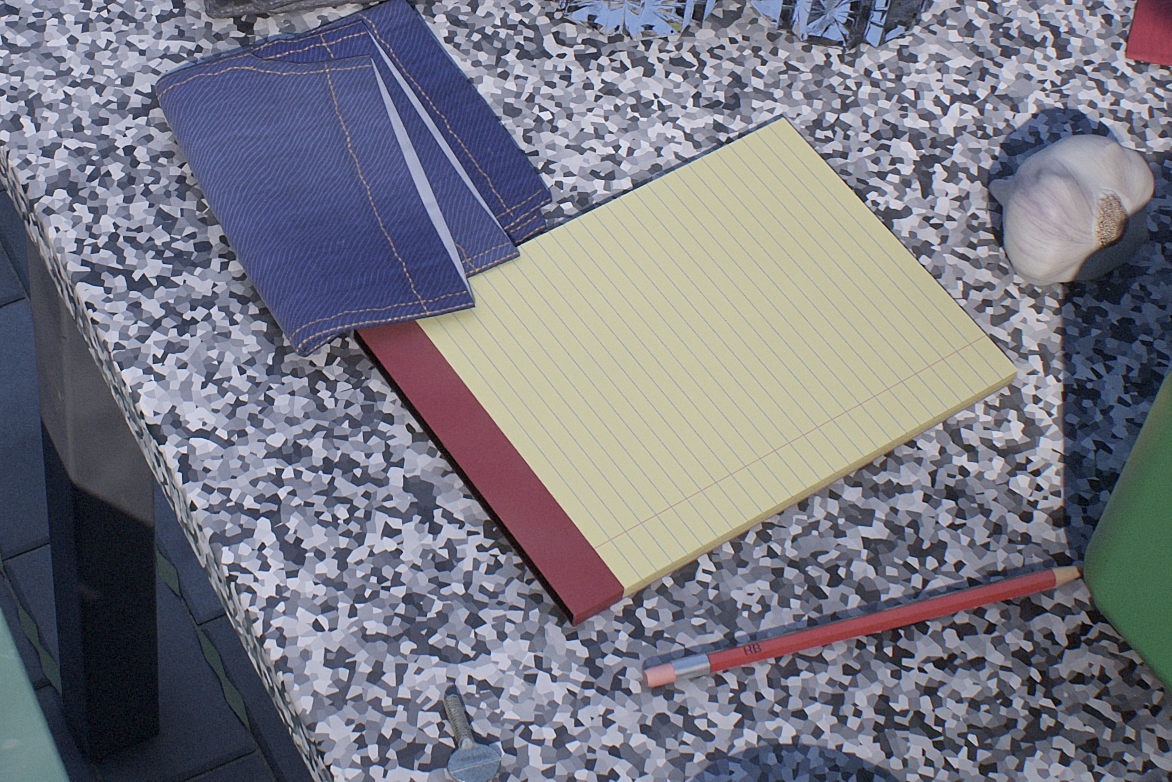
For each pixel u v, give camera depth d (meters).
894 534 1.013
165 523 1.879
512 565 1.000
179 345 1.059
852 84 1.159
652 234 1.092
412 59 1.151
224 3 1.168
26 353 1.967
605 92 1.151
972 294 1.088
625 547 0.997
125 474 1.529
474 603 0.989
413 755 0.949
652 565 0.993
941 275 1.094
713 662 0.968
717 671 0.974
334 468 1.025
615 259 1.084
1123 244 1.075
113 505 1.546
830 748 0.955
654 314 1.067
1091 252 1.064
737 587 0.997
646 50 1.168
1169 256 1.104
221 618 1.836
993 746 0.957
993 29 1.182
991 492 1.027
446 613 0.986
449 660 0.974
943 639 0.985
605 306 1.068
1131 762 0.955
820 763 0.951
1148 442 0.907
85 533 1.554
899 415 1.039
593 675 0.971
